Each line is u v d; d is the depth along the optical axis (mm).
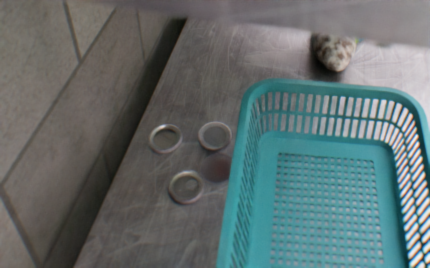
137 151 839
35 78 617
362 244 736
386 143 863
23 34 579
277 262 709
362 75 1006
